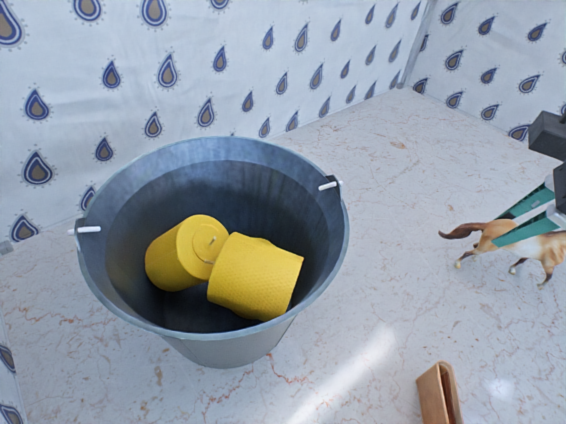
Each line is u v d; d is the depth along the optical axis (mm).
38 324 535
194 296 575
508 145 959
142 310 446
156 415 455
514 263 664
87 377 485
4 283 583
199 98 705
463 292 612
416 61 1122
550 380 511
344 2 795
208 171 539
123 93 599
